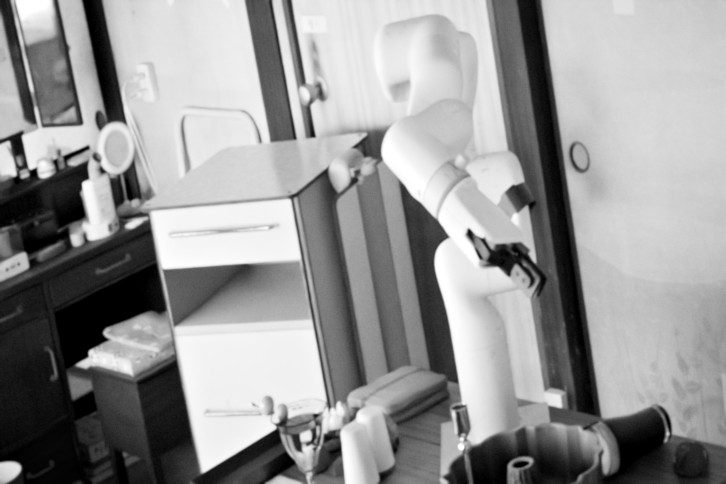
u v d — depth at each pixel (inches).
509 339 179.08
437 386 133.08
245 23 198.84
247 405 175.42
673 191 159.11
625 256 165.84
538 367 176.85
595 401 174.27
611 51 160.26
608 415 173.45
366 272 170.70
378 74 116.35
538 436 115.17
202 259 173.02
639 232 163.64
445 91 112.19
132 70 219.60
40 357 207.34
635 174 162.07
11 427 205.46
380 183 173.27
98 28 222.08
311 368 170.89
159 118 217.86
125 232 213.30
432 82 111.96
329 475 126.29
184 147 215.33
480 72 171.72
